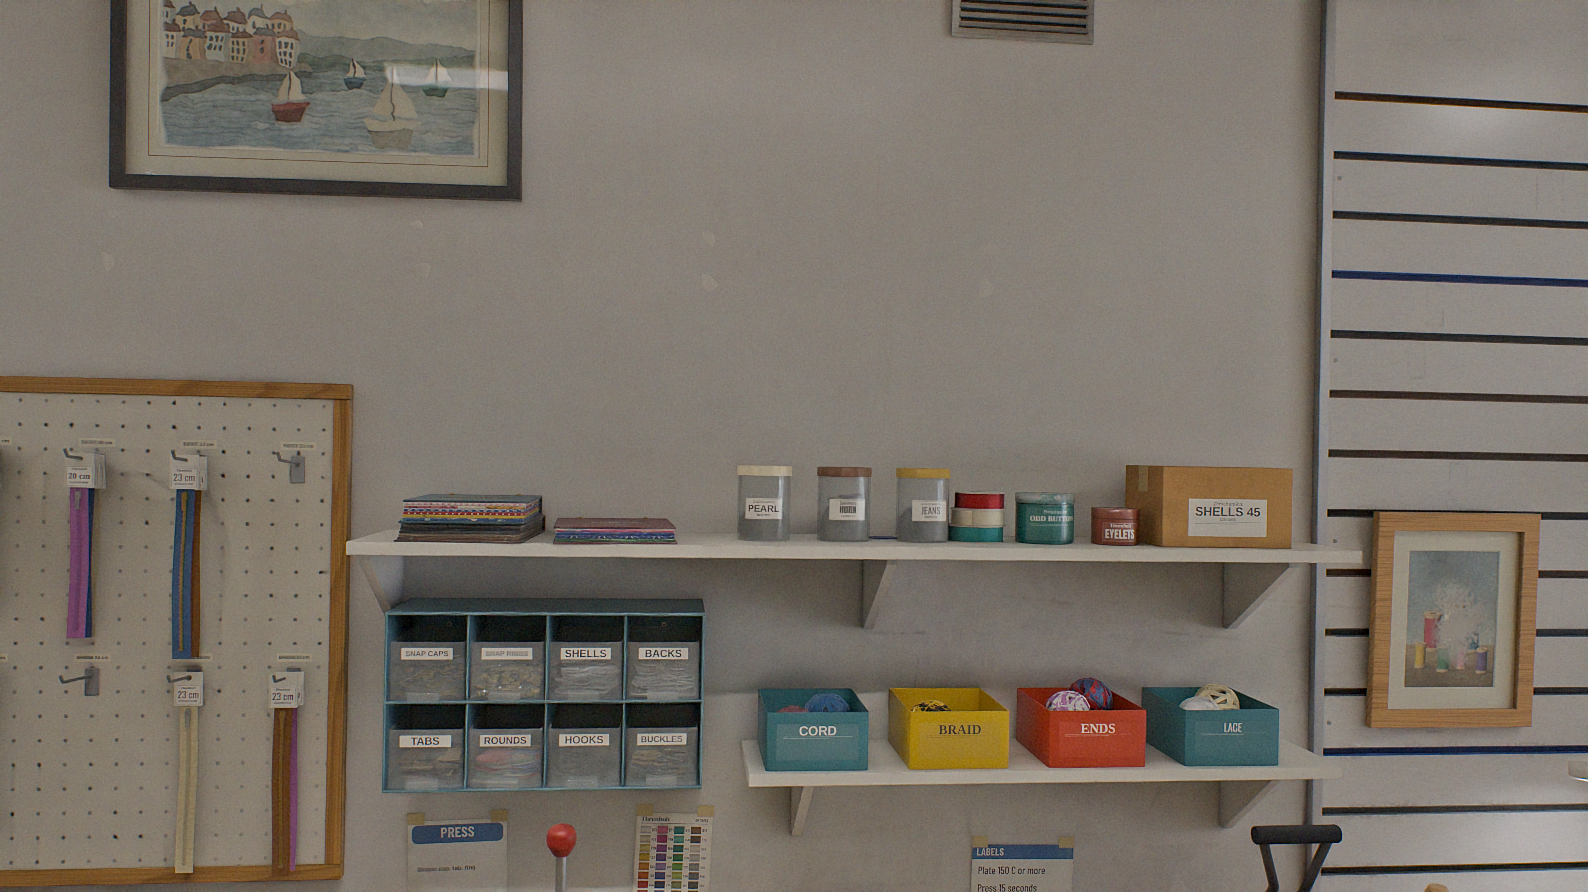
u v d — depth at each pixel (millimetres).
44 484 1740
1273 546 1756
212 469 1766
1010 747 1857
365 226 1810
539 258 1840
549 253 1841
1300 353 1980
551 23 1842
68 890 1762
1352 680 1971
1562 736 2013
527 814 1837
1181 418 1956
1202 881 1960
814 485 1888
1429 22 1986
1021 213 1926
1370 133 1975
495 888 1830
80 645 1745
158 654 1758
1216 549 1719
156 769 1757
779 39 1882
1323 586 1963
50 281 1760
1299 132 1979
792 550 1643
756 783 1677
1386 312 1978
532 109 1838
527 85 1838
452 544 1591
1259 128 1971
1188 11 1958
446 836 1822
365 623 1810
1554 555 2012
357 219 1809
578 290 1846
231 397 1769
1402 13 1981
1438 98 1991
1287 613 1977
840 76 1893
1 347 1752
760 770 1698
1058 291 1933
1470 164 2011
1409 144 1982
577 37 1846
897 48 1903
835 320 1892
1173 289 1955
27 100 1756
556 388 1842
